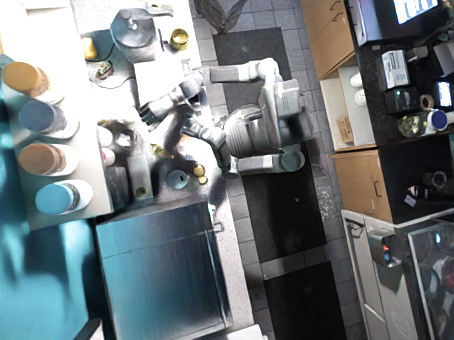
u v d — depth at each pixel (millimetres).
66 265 993
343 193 2418
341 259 2533
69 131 826
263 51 2514
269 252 2405
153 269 1045
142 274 1036
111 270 1016
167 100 997
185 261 1069
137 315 1024
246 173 1368
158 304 1040
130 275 1028
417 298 1683
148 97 1352
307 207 2499
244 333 1370
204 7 2235
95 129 891
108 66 1340
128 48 1230
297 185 2494
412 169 1809
